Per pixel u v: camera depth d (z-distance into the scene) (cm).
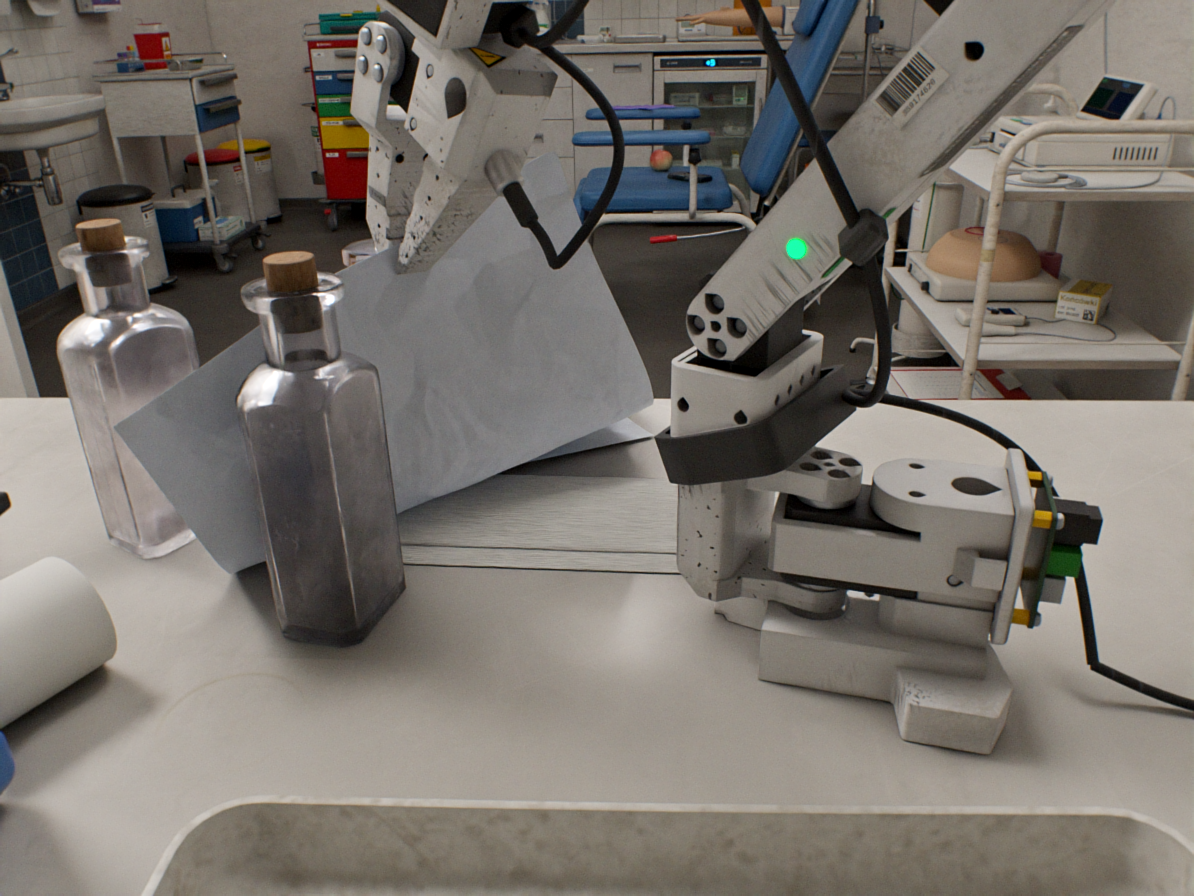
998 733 30.2
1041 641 34.9
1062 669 33.4
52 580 32.4
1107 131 170.0
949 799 28.2
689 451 30.9
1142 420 52.3
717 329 29.2
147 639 36.3
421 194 35.3
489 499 45.5
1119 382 233.6
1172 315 209.3
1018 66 21.7
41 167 377.7
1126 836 24.4
